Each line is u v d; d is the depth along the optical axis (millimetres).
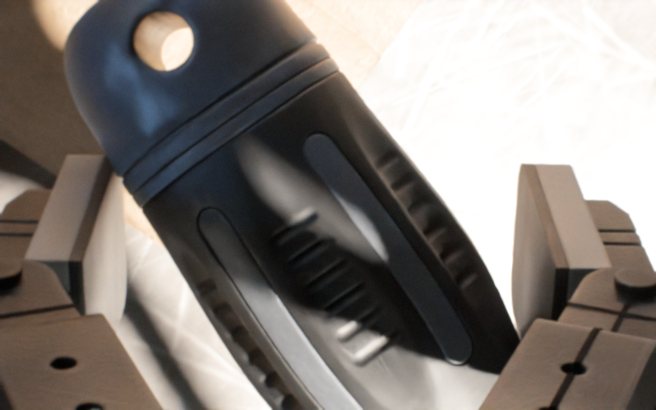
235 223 191
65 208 191
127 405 137
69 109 278
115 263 207
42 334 148
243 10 193
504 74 301
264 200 190
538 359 147
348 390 193
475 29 298
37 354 144
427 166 302
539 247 193
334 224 190
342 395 193
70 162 205
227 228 192
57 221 187
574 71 305
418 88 298
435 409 194
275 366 196
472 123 302
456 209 306
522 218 210
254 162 190
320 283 192
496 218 308
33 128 277
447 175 303
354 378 192
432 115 300
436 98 299
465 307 196
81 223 187
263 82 191
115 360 144
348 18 286
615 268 178
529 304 202
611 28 304
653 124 311
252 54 191
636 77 308
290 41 195
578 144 308
